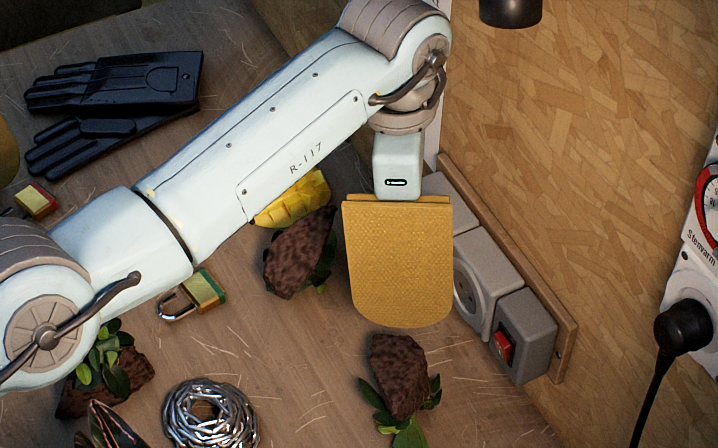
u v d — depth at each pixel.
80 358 0.760
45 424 1.186
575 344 1.070
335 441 1.180
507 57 0.995
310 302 1.298
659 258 0.879
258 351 1.253
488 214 1.137
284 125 0.821
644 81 0.814
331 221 1.252
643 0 0.779
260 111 0.822
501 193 1.105
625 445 1.044
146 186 0.797
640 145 0.849
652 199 0.859
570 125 0.936
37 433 1.178
